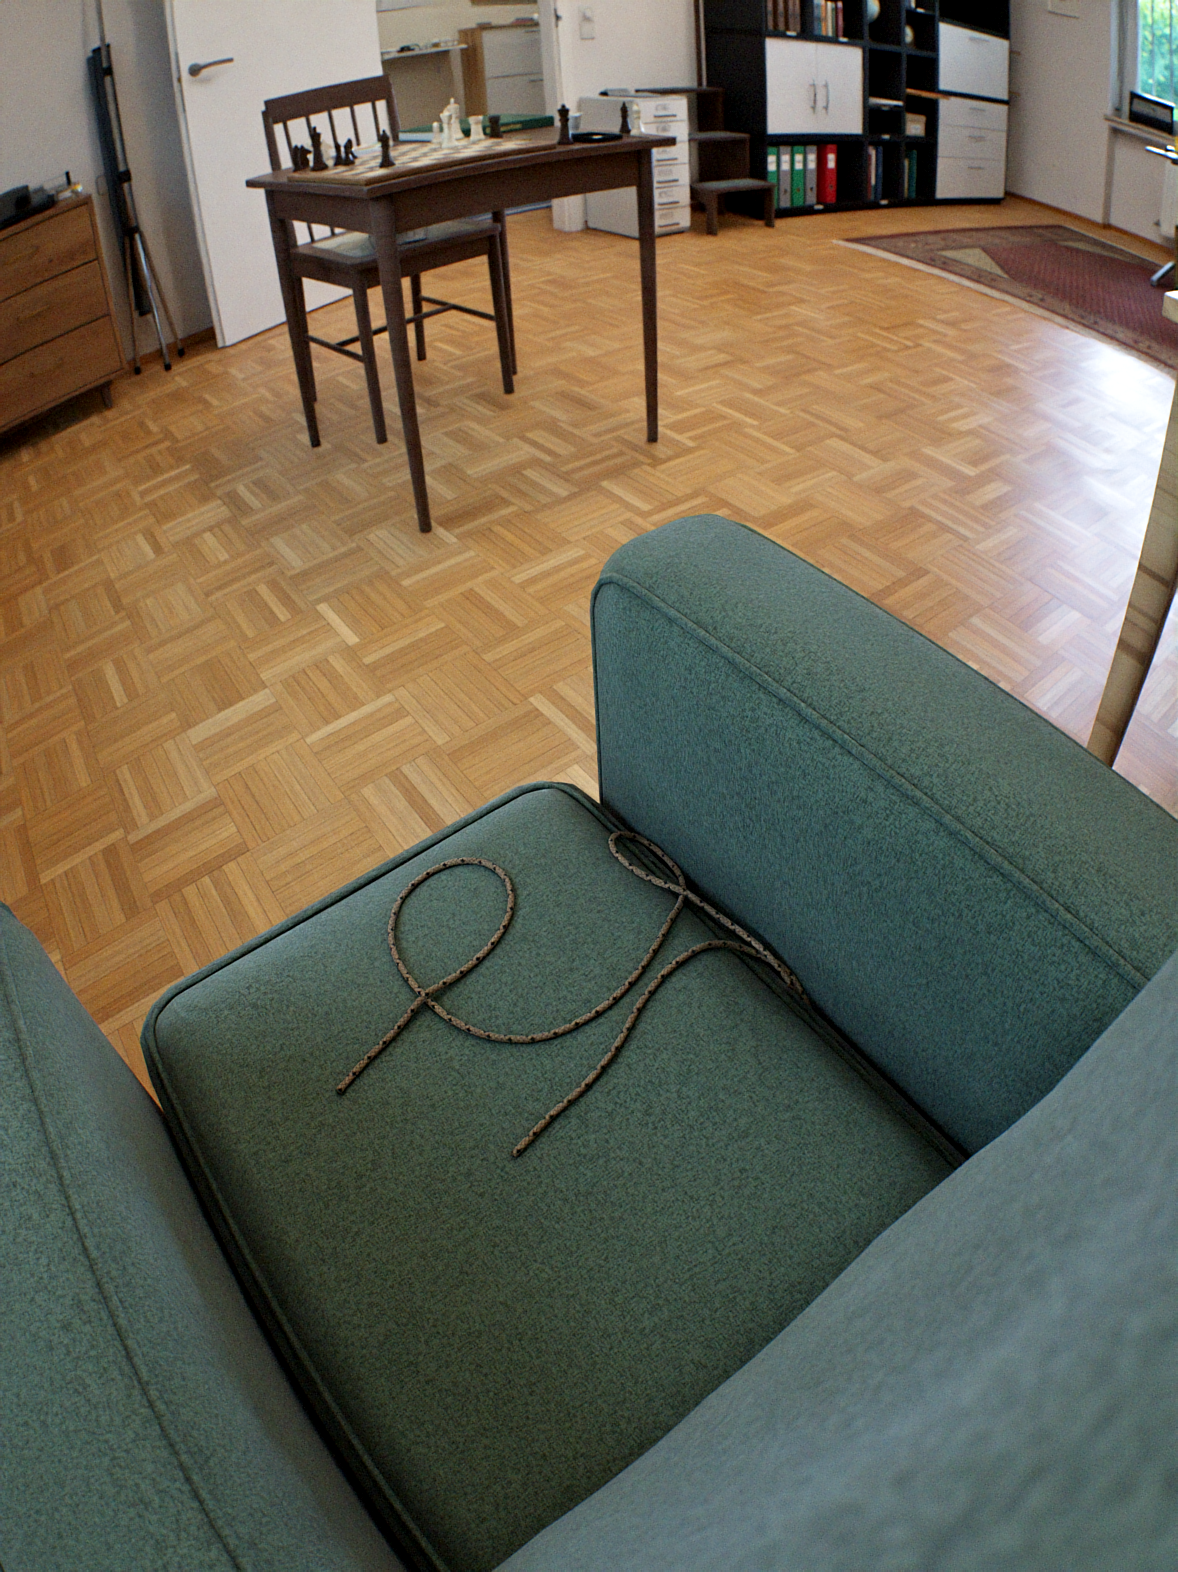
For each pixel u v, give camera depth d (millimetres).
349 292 3245
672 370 2415
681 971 584
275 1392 396
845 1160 484
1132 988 375
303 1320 448
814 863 536
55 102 2187
